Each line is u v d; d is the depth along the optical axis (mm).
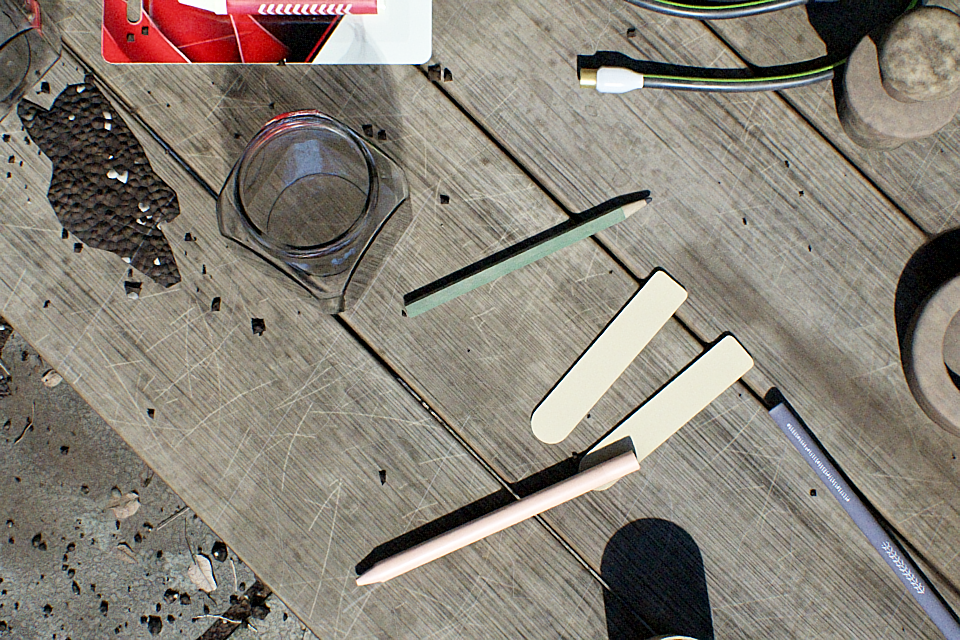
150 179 997
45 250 995
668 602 972
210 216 997
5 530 1771
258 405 985
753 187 1000
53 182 998
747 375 988
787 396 986
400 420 984
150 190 996
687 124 1005
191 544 1771
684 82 997
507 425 983
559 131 1004
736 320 991
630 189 1000
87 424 1785
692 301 993
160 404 985
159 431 983
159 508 1775
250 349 988
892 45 886
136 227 992
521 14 1012
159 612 1763
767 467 981
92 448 1780
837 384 985
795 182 1001
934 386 960
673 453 982
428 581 973
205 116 1004
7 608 1763
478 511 978
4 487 1776
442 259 995
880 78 935
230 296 992
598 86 996
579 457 981
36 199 998
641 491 979
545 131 1004
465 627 970
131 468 1780
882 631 970
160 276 991
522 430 983
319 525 977
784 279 994
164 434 983
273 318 990
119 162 997
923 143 1003
